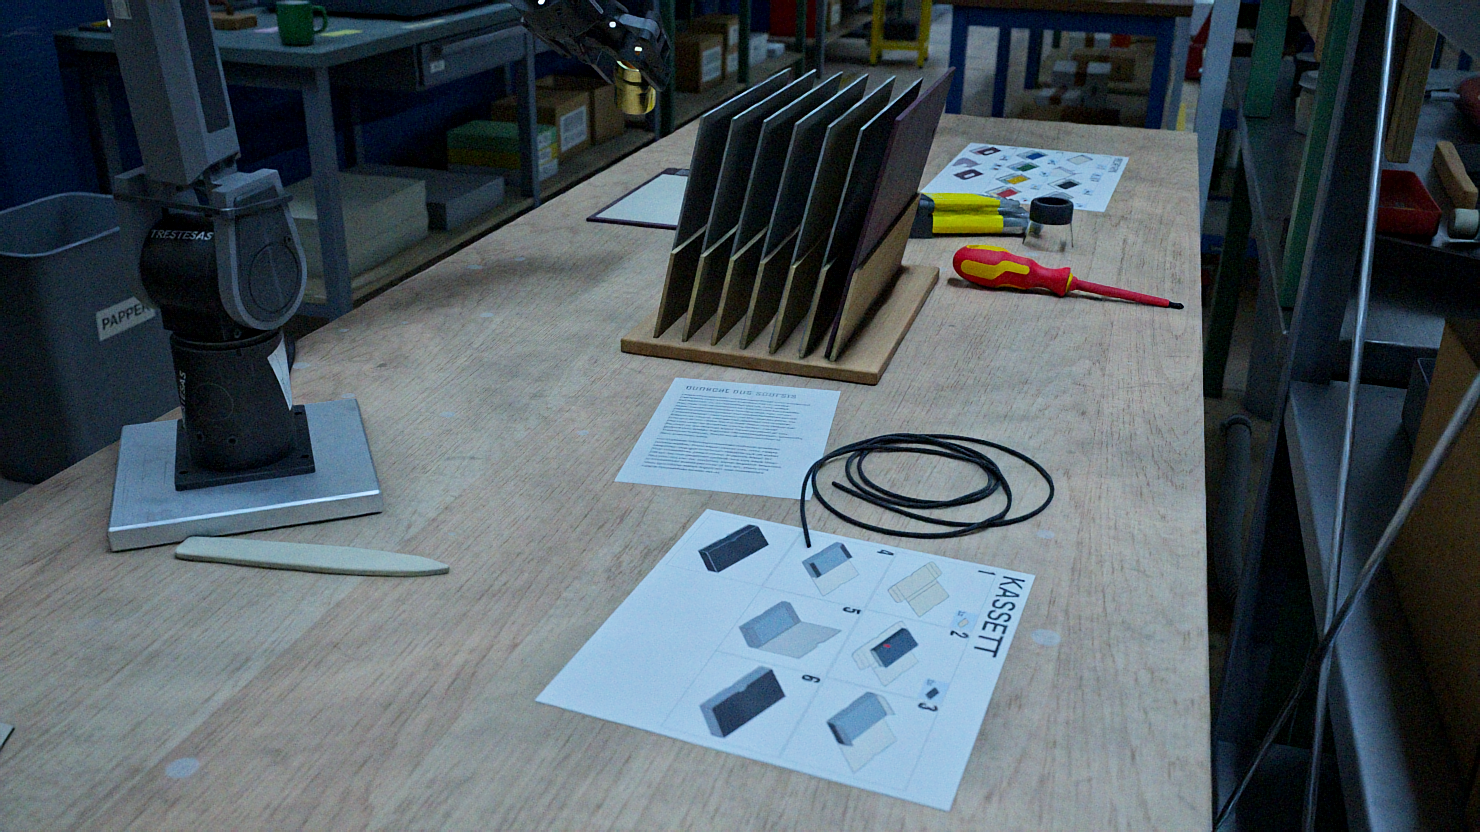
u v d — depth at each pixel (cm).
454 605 69.6
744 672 64.4
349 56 303.1
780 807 55.6
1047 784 57.2
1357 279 124.9
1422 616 70.3
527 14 103.3
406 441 88.2
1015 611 69.9
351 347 104.1
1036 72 627.1
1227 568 201.2
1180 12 356.4
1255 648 116.3
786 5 749.3
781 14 752.0
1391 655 70.3
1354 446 94.8
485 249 129.1
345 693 62.4
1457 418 47.8
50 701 61.4
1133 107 572.9
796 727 60.5
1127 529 78.6
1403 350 108.9
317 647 65.9
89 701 61.5
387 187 358.8
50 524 77.0
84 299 256.7
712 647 66.3
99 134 323.8
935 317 112.9
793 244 106.7
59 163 307.2
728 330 105.2
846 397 96.4
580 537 76.6
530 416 92.4
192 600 69.7
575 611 69.3
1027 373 101.4
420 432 89.6
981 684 63.8
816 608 69.9
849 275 97.3
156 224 76.0
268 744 58.8
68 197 285.2
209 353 75.9
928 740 59.8
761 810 55.4
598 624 68.2
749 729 60.3
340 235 316.3
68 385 257.9
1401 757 62.5
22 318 251.6
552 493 81.6
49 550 74.2
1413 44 104.3
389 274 340.4
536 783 56.7
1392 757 62.5
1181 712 62.1
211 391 76.9
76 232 287.9
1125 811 55.7
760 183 100.3
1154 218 144.0
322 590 70.8
